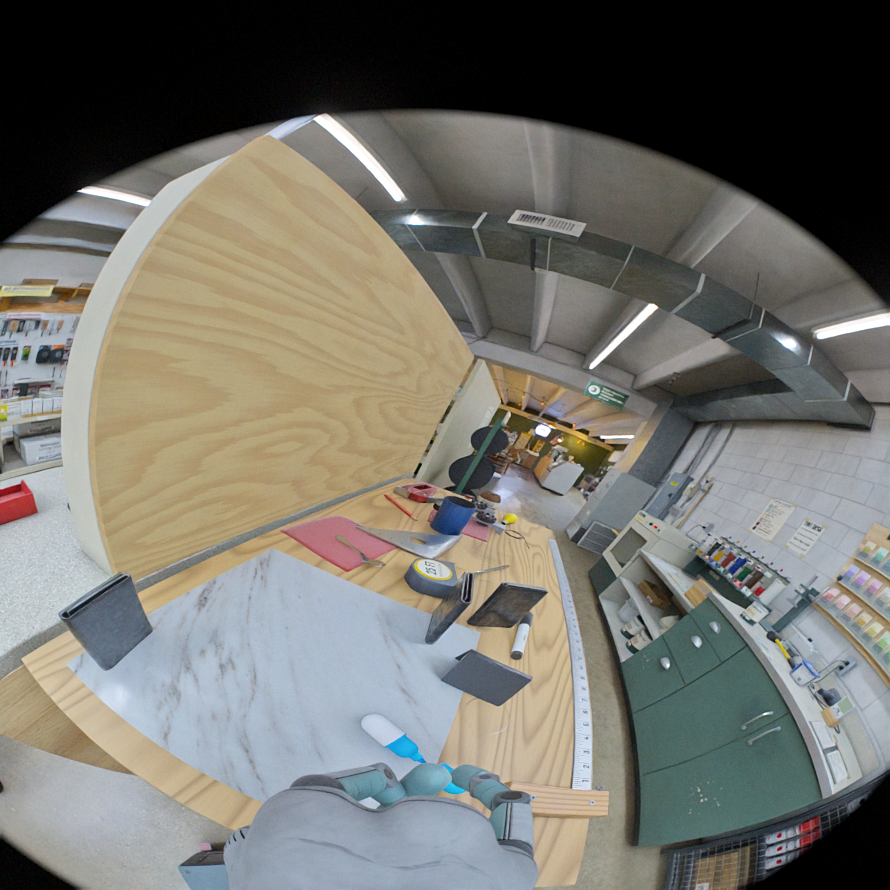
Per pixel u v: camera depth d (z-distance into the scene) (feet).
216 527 1.340
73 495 0.763
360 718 0.815
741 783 1.036
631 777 2.656
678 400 8.592
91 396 0.497
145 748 0.449
